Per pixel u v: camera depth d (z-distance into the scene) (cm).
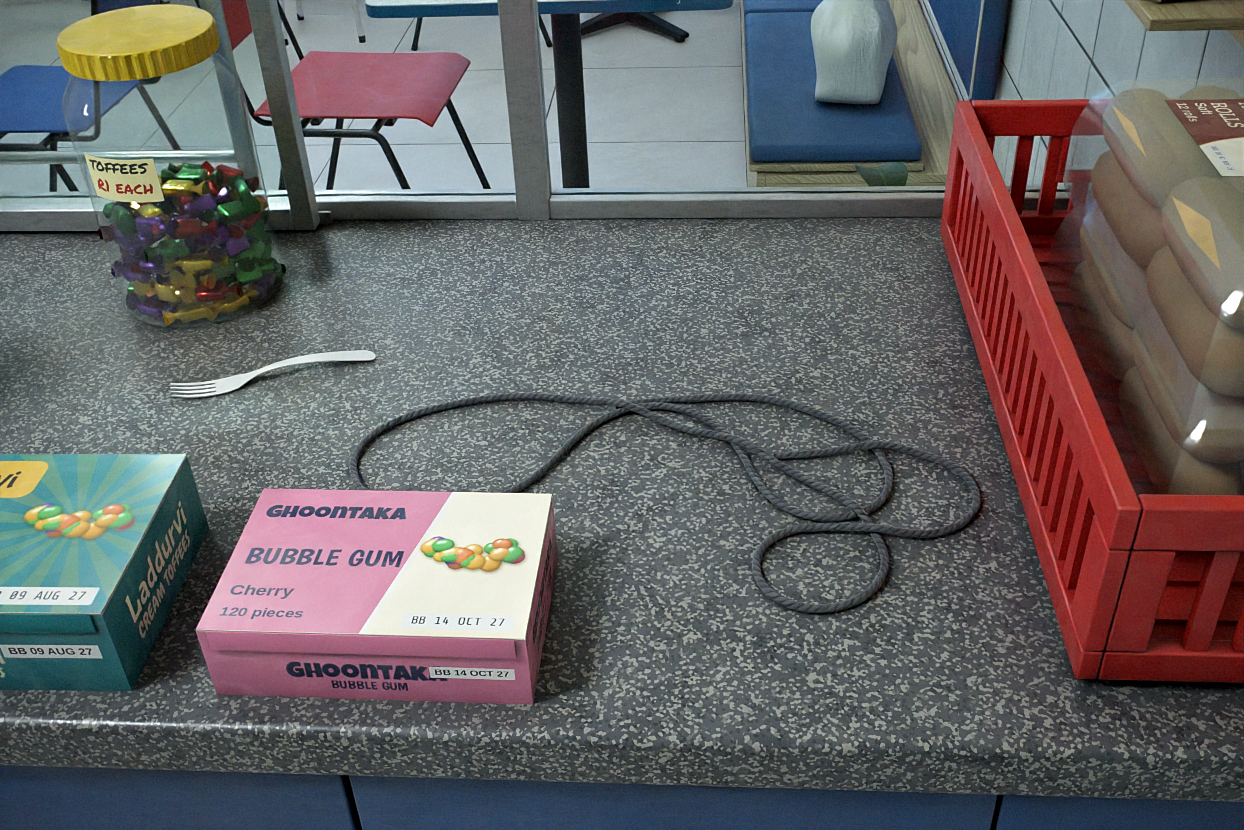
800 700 68.5
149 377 97.2
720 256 109.5
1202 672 66.9
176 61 92.3
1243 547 61.7
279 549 72.5
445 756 68.5
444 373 96.1
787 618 73.5
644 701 68.9
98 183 96.1
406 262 110.8
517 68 108.0
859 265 107.2
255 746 69.0
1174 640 67.0
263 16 104.1
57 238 117.2
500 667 67.4
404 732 67.9
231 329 102.6
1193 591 73.0
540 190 114.6
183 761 70.2
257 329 102.4
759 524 80.4
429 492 76.2
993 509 80.7
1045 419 75.5
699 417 89.5
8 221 117.3
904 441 86.9
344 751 68.8
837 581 75.9
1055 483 73.0
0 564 70.8
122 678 70.3
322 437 89.9
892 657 70.7
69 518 73.9
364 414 92.1
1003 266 85.3
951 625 72.6
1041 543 74.9
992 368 88.7
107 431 91.6
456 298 105.3
